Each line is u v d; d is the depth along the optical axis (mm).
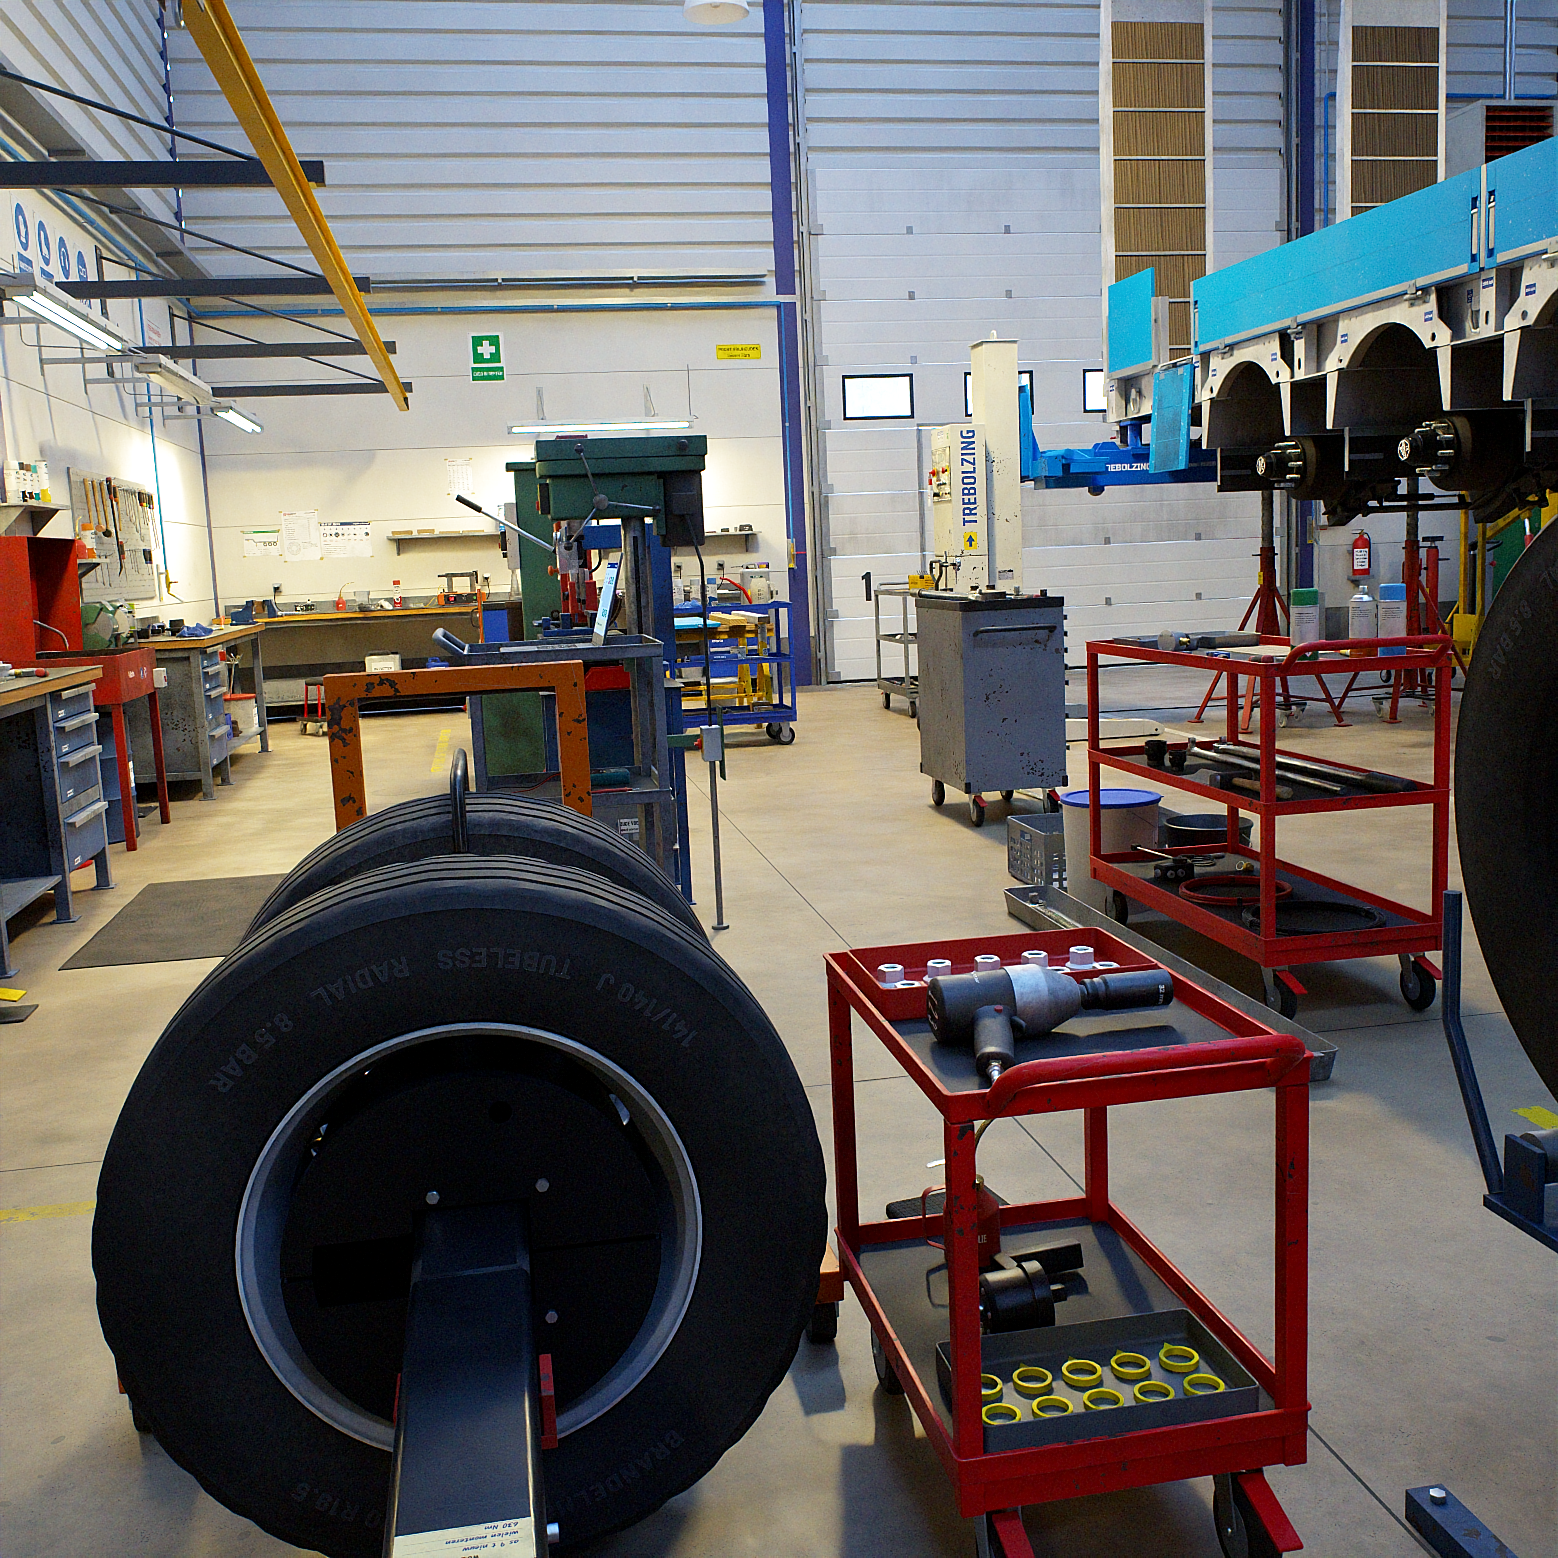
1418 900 5122
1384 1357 2319
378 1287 1953
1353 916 4141
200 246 12903
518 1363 1387
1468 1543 1825
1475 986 4148
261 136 4552
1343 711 10350
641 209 13502
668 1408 1831
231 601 13316
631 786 4335
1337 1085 3460
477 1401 1326
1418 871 5549
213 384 13061
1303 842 6154
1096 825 4921
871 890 5647
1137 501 14601
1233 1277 2591
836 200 13731
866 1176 3079
